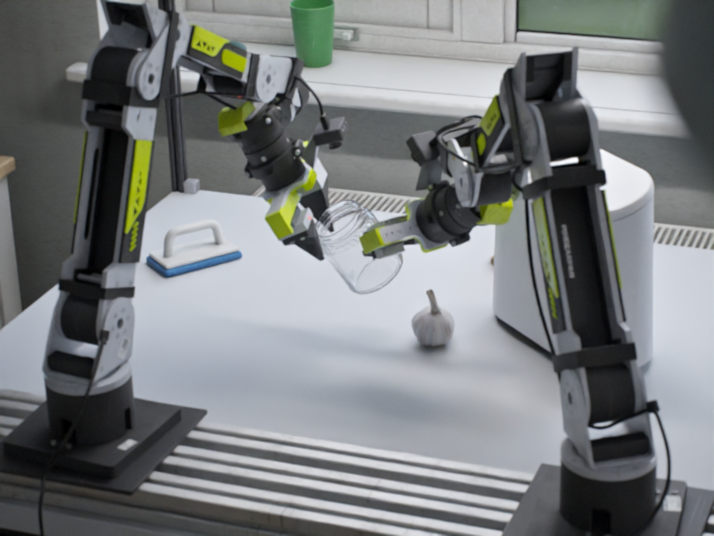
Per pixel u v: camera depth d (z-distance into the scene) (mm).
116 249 1936
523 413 2121
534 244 2218
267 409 2145
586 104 1793
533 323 2255
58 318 1950
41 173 3143
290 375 2223
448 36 2977
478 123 2078
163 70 1941
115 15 1935
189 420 2029
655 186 2773
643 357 2192
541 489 1847
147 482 1930
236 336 2325
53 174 3136
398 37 3007
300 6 2976
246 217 2688
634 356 1760
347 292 2439
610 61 2899
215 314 2386
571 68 1815
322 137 2177
